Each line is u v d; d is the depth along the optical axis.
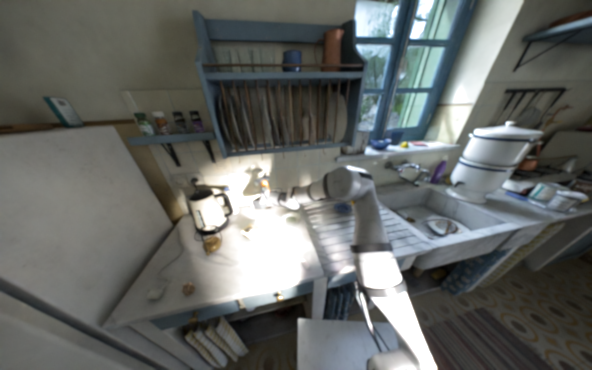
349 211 0.909
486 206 0.914
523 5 0.796
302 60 0.715
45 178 0.417
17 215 0.363
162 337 0.618
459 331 1.034
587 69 1.080
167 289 0.556
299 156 0.941
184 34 0.597
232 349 0.816
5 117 0.606
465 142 1.168
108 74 0.607
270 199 0.734
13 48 0.530
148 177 0.826
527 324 1.055
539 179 1.056
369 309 1.159
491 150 0.804
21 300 0.372
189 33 0.599
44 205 0.408
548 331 1.019
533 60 0.960
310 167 0.994
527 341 0.980
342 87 0.737
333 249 0.691
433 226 0.960
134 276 0.630
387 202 1.124
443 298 1.216
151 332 0.584
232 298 0.534
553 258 1.288
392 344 0.519
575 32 0.797
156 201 0.803
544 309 1.126
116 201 0.598
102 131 0.581
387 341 0.526
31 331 0.357
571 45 0.964
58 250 0.423
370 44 0.943
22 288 0.358
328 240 0.739
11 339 0.340
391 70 1.032
